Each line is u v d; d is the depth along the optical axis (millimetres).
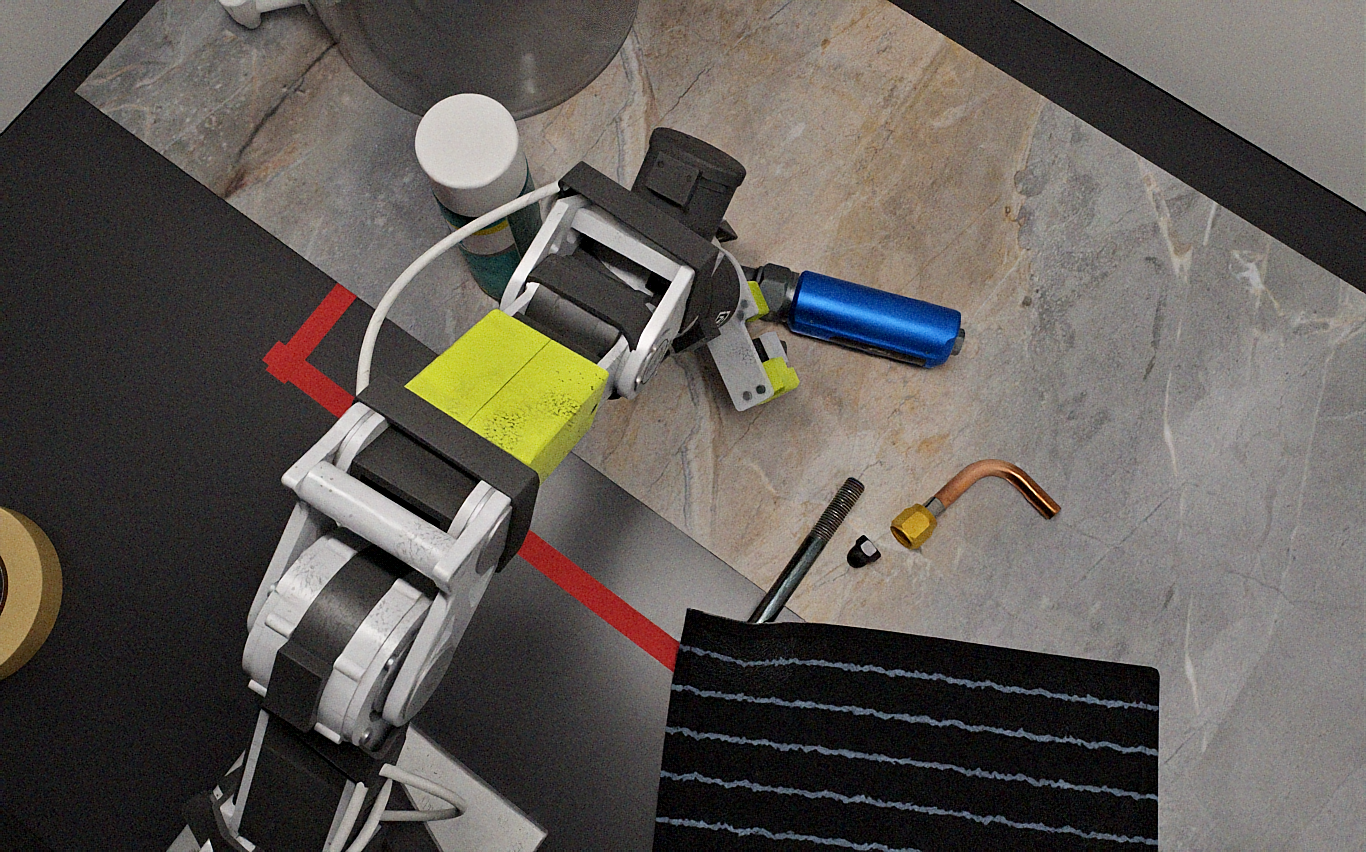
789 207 820
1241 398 781
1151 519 762
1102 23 822
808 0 859
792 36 852
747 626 721
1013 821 717
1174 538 759
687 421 784
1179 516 762
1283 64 750
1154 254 806
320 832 526
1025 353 791
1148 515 763
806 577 757
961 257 808
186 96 849
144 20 865
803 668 739
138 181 837
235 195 830
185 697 749
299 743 505
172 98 849
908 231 814
